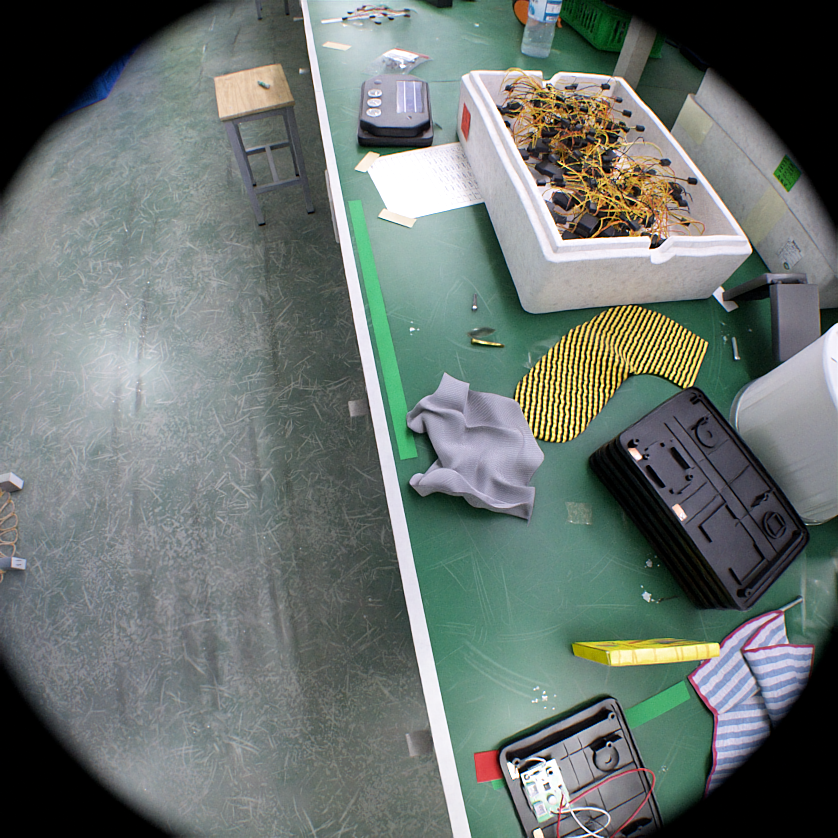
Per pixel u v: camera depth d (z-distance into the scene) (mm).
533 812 296
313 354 1337
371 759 915
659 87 751
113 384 1279
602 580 379
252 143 1772
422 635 358
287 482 1172
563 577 380
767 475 356
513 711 335
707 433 373
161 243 1520
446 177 588
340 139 622
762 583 322
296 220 1571
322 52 748
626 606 370
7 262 1499
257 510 1139
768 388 399
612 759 314
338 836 841
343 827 850
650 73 778
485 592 373
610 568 383
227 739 918
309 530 1122
